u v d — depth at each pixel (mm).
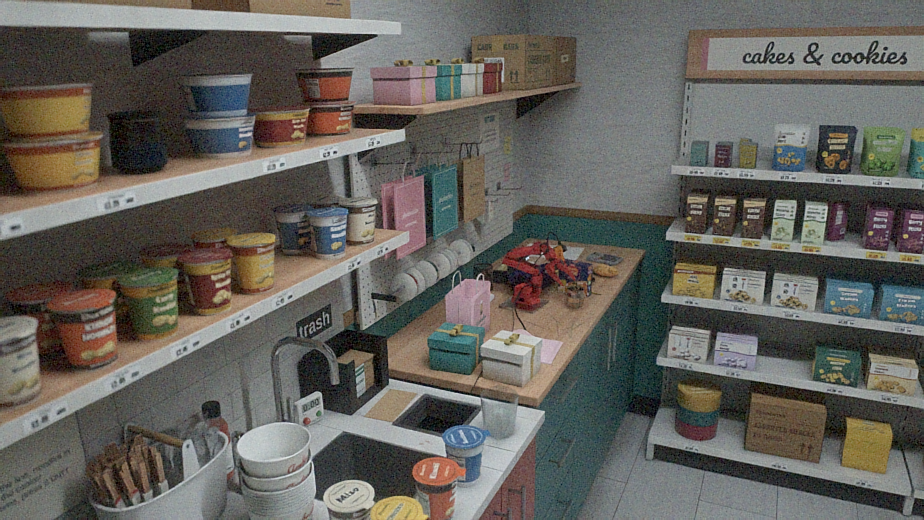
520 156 3320
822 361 2743
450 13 2482
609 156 3244
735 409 3255
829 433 3051
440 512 1357
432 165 2317
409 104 1873
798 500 2818
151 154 1143
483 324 2275
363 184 2011
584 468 2617
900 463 2812
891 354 2727
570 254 3194
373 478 1723
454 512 1410
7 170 1106
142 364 1069
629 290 3066
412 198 2050
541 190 3439
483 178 2528
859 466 2776
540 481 2058
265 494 1272
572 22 3145
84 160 1010
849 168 2524
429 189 2230
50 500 1208
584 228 3396
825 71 2680
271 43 1646
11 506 1142
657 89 3066
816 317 2688
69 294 1051
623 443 3268
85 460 1270
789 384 2806
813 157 2815
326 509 1426
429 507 1354
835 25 2702
